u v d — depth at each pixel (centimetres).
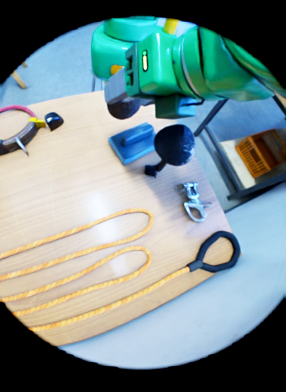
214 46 8.4
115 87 18.2
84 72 141.9
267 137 127.2
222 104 104.6
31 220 25.3
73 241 25.7
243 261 29.5
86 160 30.4
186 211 31.3
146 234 28.5
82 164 30.0
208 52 8.9
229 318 16.3
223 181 133.7
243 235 45.7
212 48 8.6
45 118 28.6
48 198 26.9
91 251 25.1
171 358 13.4
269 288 17.8
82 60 147.2
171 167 33.7
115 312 23.7
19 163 27.6
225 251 30.4
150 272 26.6
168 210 30.7
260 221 51.3
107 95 20.9
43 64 137.0
